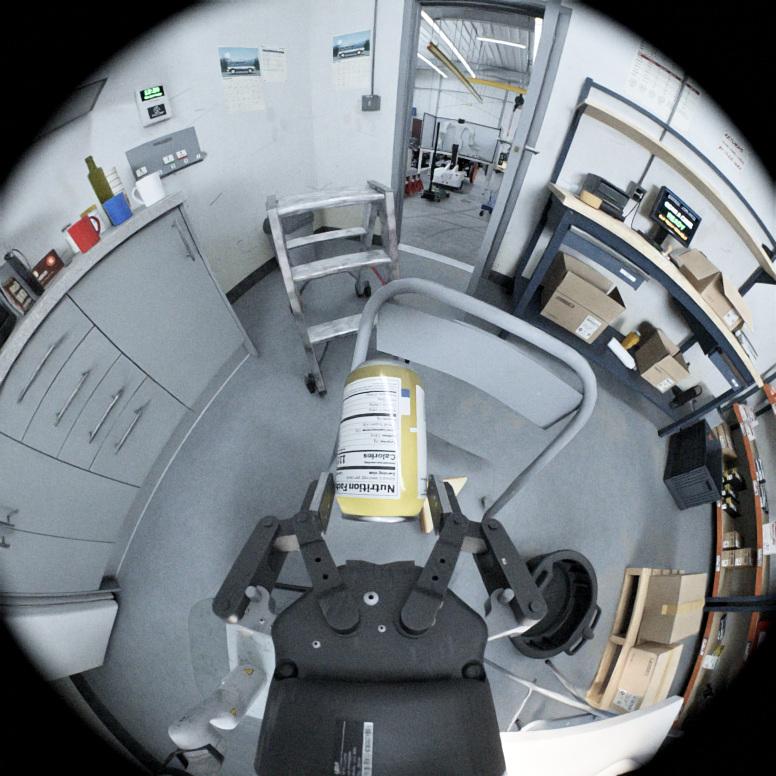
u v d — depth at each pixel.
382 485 0.131
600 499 0.883
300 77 0.585
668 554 0.667
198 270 0.629
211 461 0.896
